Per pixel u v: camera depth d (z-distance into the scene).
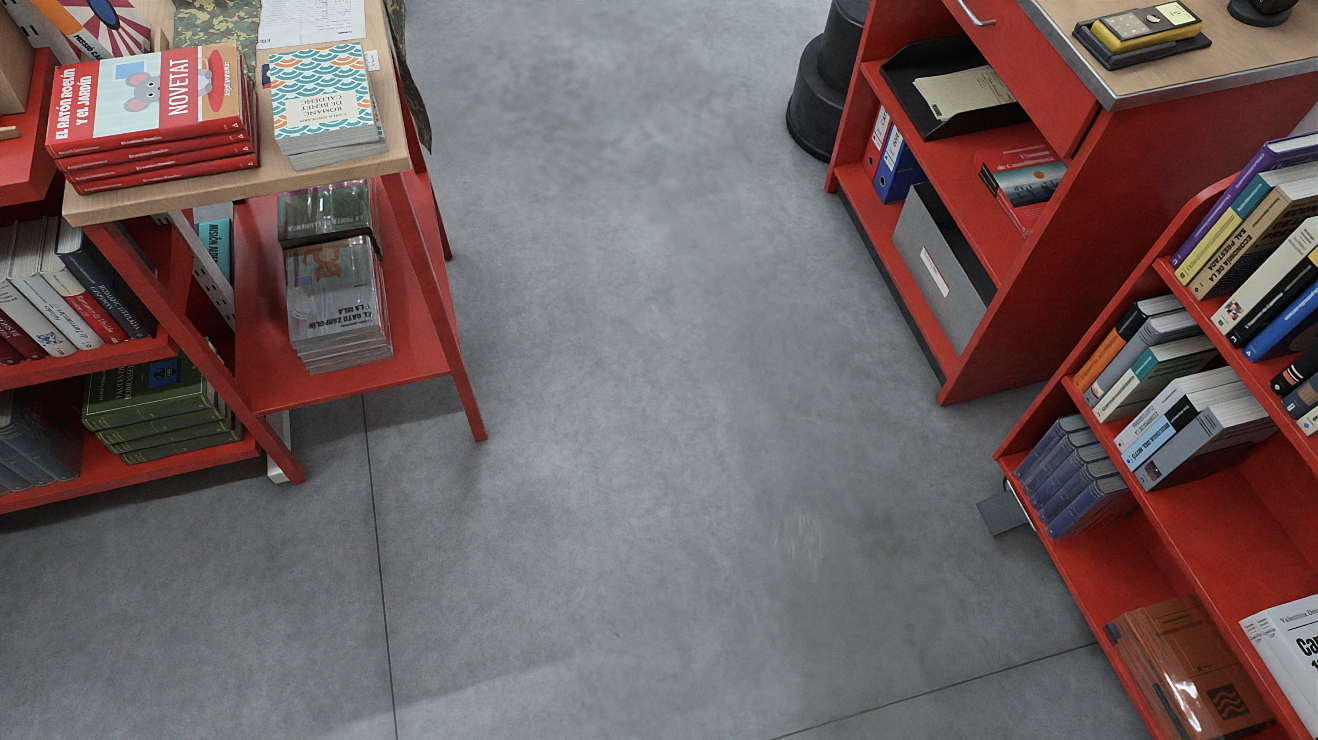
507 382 2.104
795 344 2.182
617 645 1.758
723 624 1.786
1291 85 1.395
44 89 1.233
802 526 1.909
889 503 1.944
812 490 1.958
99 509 1.904
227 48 1.233
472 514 1.911
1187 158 1.486
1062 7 1.398
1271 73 1.335
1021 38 1.469
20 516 1.892
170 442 1.713
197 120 1.149
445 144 2.561
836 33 2.309
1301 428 1.151
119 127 1.139
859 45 2.085
